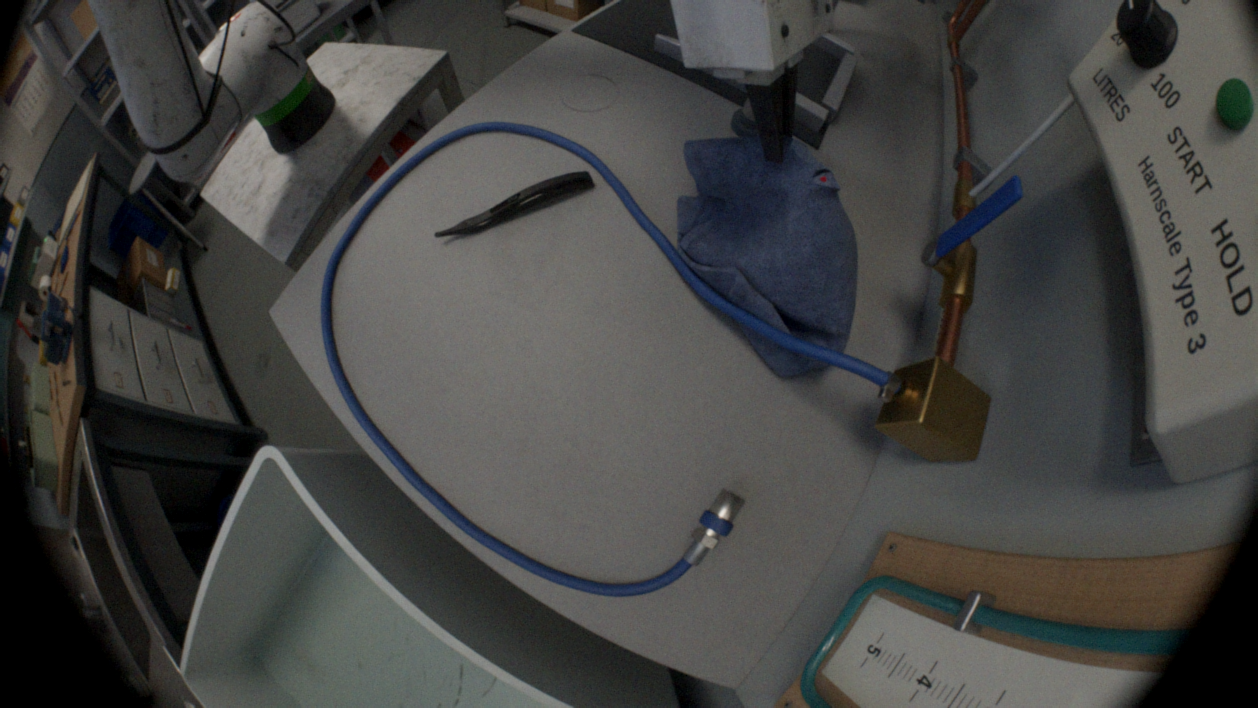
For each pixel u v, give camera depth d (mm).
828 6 181
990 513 127
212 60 240
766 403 299
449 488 248
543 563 230
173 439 483
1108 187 122
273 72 353
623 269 342
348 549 193
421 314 308
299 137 459
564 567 231
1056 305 156
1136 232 60
